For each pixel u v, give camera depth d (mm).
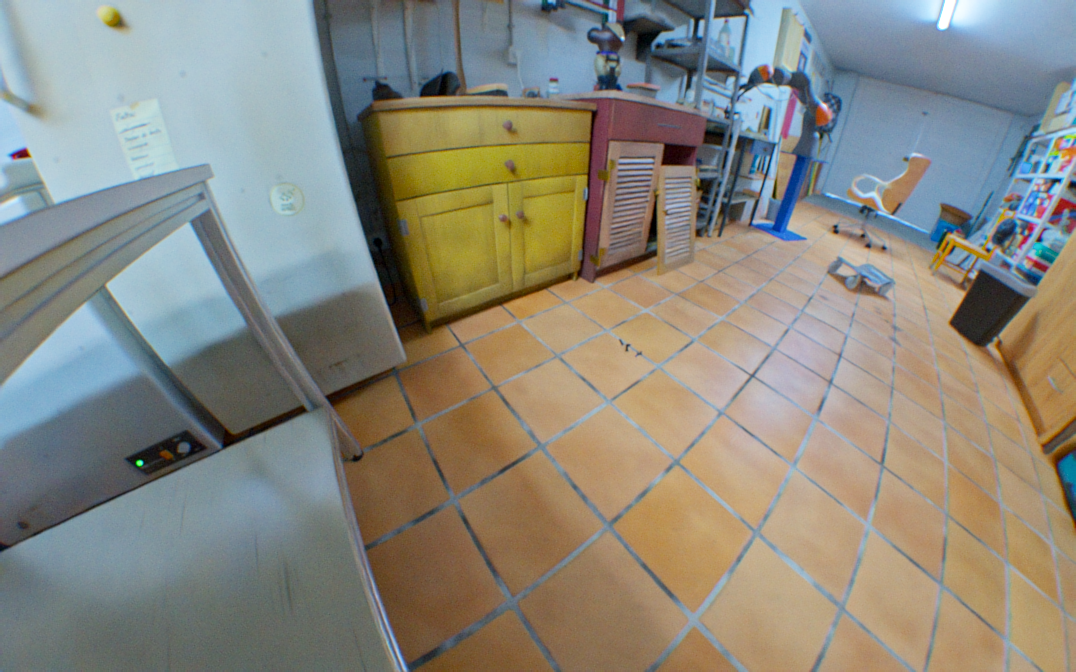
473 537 577
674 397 890
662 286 1468
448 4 835
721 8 1217
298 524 374
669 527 585
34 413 265
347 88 829
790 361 1010
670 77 1624
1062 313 544
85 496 381
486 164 897
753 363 1006
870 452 667
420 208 850
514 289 1253
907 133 3015
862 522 518
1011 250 1236
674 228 1521
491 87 784
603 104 991
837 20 1958
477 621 448
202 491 382
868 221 3630
